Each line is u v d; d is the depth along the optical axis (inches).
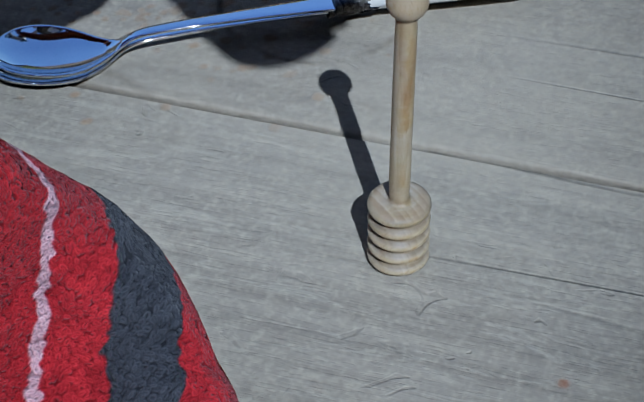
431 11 22.89
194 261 19.28
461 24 22.64
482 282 18.88
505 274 18.97
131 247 16.08
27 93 21.75
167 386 15.95
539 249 19.27
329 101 21.45
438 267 19.09
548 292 18.74
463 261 19.15
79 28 22.82
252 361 18.07
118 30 22.76
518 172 20.30
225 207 19.97
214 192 20.18
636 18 22.63
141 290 15.96
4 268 15.20
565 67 21.85
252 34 22.60
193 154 20.73
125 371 16.01
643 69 21.77
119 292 15.88
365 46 22.32
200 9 23.08
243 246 19.44
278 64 22.08
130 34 21.94
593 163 20.39
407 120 17.37
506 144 20.70
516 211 19.77
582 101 21.31
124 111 21.41
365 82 21.73
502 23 22.63
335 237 19.51
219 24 21.99
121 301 15.90
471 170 20.35
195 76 21.93
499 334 18.27
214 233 19.63
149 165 20.59
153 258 16.24
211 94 21.63
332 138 20.89
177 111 21.38
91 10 23.13
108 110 21.44
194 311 16.41
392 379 17.82
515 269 19.03
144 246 16.24
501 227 19.57
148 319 15.98
